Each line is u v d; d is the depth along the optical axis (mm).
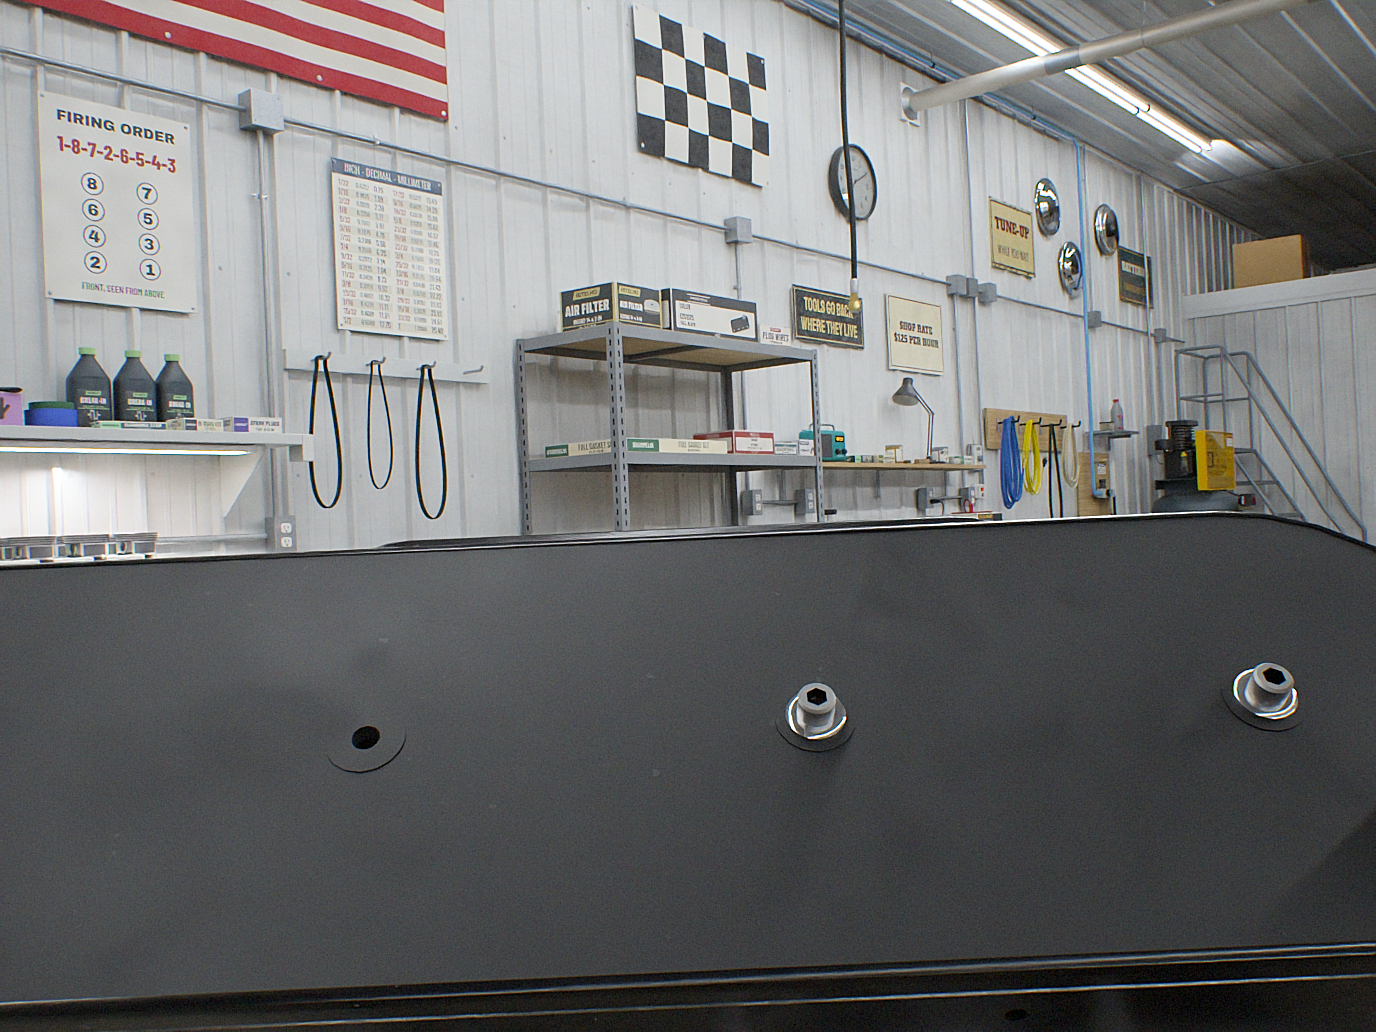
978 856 283
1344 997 276
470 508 4333
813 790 297
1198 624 329
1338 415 9463
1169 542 351
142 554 3113
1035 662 322
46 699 323
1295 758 299
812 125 6068
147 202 3460
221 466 3590
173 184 3520
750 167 5620
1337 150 9168
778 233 5825
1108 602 336
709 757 304
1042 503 7942
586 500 4773
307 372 3855
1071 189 8509
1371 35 6893
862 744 306
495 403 4441
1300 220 11433
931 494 6681
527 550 356
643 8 5110
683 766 303
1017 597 338
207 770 306
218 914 278
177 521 3513
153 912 279
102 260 3357
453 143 4315
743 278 5600
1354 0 6393
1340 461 9461
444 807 296
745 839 288
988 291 7320
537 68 4662
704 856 285
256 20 3725
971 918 273
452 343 4301
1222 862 280
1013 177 7810
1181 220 10236
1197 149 8708
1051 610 334
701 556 352
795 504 5844
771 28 5846
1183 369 10097
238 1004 264
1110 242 8827
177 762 308
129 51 3460
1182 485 8852
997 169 7640
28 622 342
